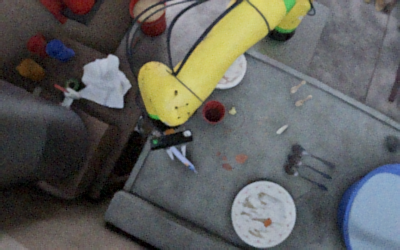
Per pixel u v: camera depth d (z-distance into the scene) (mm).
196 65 525
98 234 709
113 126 891
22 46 989
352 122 918
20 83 984
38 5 967
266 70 943
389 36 1826
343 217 782
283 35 1047
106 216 782
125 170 1463
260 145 905
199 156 898
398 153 903
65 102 778
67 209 761
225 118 918
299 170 893
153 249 794
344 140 909
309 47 1086
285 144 906
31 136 516
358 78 1775
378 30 1832
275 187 851
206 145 904
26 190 729
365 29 1831
